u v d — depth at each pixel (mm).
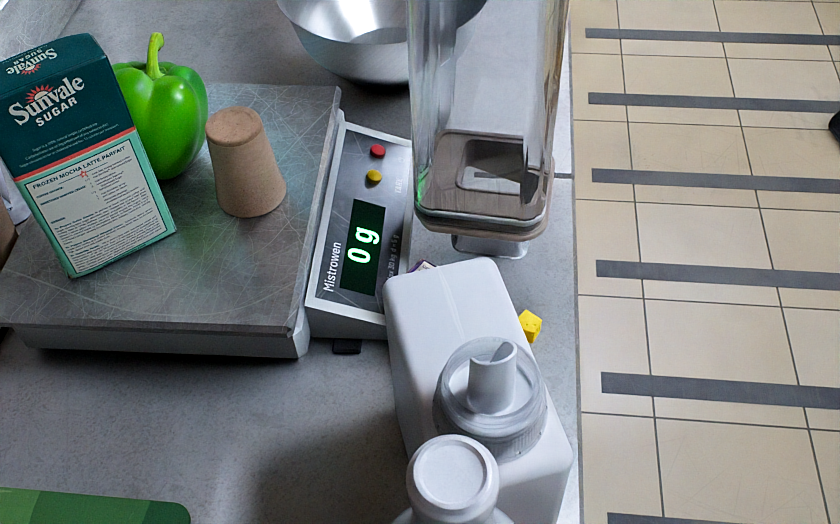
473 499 283
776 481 1493
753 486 1489
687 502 1474
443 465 294
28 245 660
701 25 2393
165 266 640
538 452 420
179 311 611
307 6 892
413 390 451
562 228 738
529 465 417
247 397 638
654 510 1467
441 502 282
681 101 2178
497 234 642
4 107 509
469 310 480
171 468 601
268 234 658
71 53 529
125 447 614
